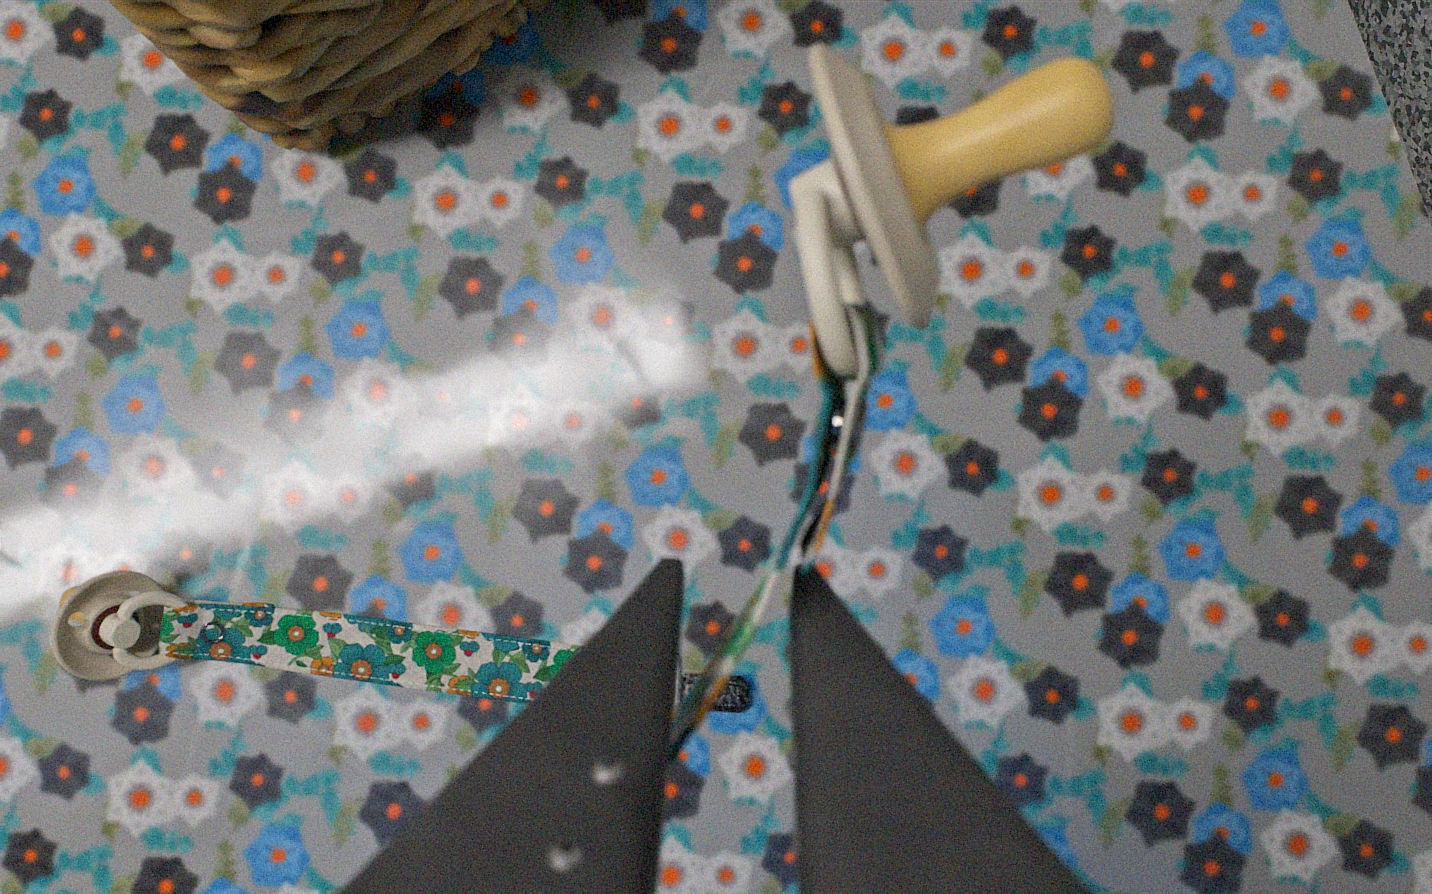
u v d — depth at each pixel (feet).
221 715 1.499
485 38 1.469
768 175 1.515
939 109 1.514
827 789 0.451
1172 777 1.473
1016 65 1.515
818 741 0.478
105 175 1.531
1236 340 1.494
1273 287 1.496
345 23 1.243
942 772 0.459
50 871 1.494
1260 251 1.498
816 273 0.510
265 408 1.514
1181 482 1.488
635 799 0.441
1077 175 1.507
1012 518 1.490
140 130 1.533
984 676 1.482
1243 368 1.493
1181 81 1.510
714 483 1.499
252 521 1.508
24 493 1.516
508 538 1.501
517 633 1.496
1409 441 1.485
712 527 1.497
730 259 1.511
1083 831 1.472
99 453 1.516
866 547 1.492
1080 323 1.499
